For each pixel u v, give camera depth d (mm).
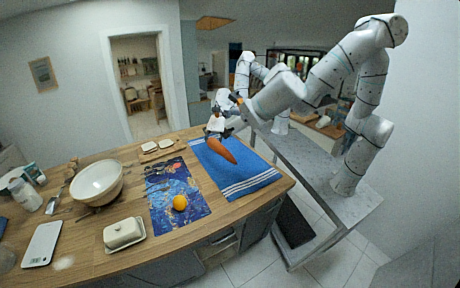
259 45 7562
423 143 569
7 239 253
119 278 379
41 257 262
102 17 1228
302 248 985
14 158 1046
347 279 766
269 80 425
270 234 1260
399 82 635
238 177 753
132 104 4500
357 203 548
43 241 313
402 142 705
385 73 337
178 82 2244
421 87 515
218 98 876
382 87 369
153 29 1645
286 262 1006
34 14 718
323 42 4410
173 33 1826
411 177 663
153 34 3767
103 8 1176
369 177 986
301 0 1567
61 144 1575
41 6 705
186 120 2644
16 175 531
